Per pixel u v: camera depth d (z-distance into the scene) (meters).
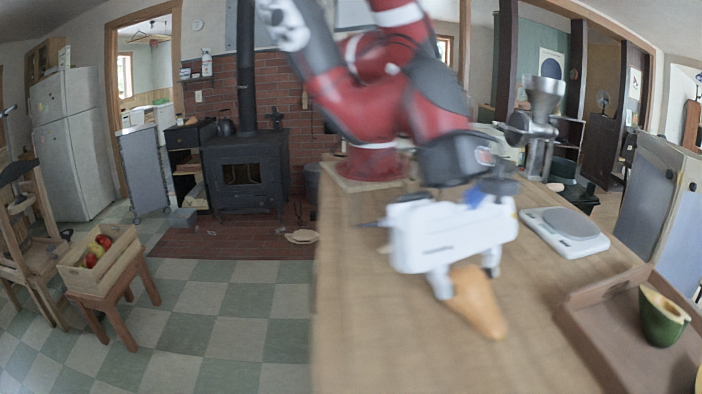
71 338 1.048
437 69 0.359
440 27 5.522
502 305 0.397
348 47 0.624
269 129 2.627
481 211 0.388
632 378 0.216
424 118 0.364
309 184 2.738
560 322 0.336
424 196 0.361
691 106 2.438
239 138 2.325
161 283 1.679
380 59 0.578
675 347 0.223
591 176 3.698
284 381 1.158
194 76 2.382
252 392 1.081
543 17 3.447
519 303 0.397
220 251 2.085
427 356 0.324
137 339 1.217
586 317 0.338
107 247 1.158
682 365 0.187
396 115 0.390
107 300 0.979
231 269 1.896
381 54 0.569
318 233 0.589
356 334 0.360
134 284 1.623
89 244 1.108
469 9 2.442
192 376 1.098
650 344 0.248
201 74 2.484
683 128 2.827
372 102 0.402
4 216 0.747
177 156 2.478
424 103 0.362
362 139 0.450
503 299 0.409
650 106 2.769
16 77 1.534
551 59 2.841
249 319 1.500
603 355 0.242
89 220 2.370
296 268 1.949
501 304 0.399
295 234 2.277
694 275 0.626
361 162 0.816
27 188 1.053
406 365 0.313
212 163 2.170
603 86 4.042
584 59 2.585
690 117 2.518
